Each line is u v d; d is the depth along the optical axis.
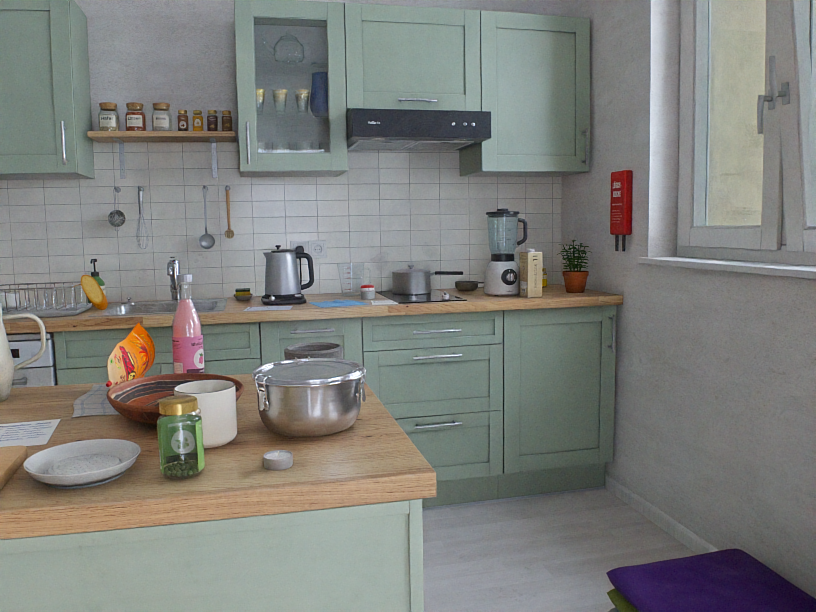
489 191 3.372
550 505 2.941
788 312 2.008
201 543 0.828
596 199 3.115
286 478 0.867
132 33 2.926
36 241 2.926
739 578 1.929
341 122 2.846
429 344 2.774
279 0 2.734
